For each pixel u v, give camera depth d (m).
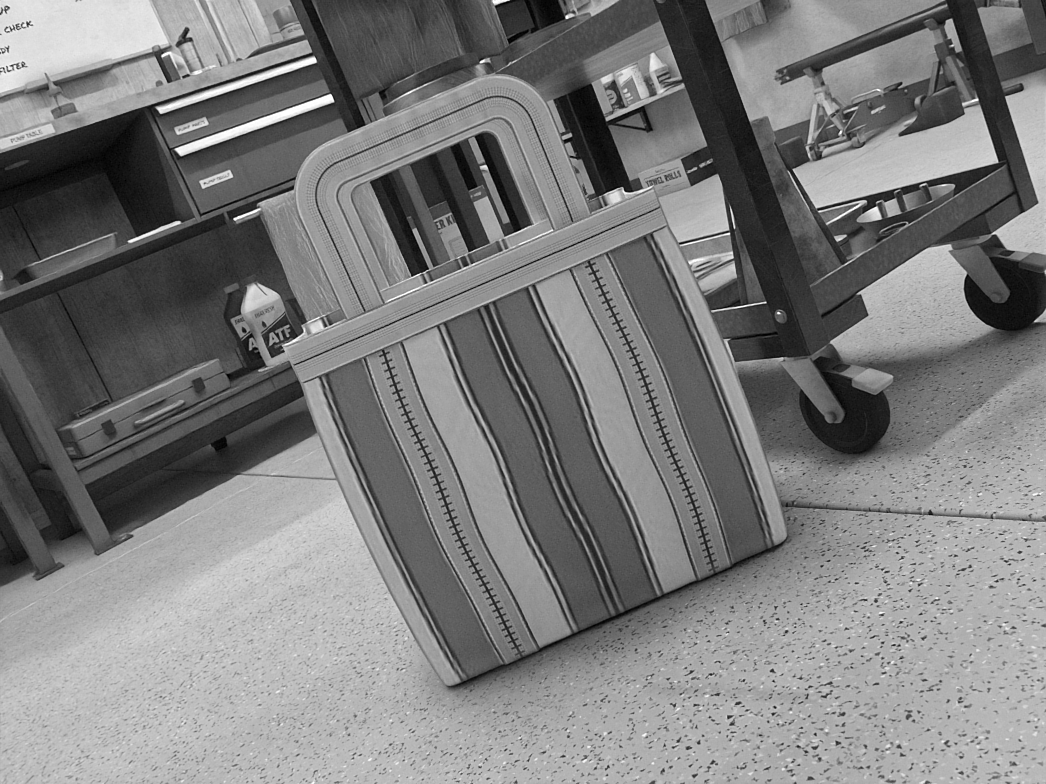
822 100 4.264
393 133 0.924
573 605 1.010
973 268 1.328
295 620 1.405
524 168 1.120
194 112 2.546
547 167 0.937
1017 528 0.878
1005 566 0.831
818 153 3.960
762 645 0.867
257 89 2.631
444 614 1.002
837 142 3.892
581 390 0.970
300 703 1.139
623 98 5.507
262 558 1.777
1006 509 0.915
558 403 0.968
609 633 0.999
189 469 3.057
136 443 2.445
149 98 2.470
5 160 2.398
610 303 0.962
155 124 2.499
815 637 0.846
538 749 0.856
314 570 1.588
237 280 3.143
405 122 0.923
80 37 2.932
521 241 1.129
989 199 1.262
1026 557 0.831
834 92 4.520
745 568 1.012
